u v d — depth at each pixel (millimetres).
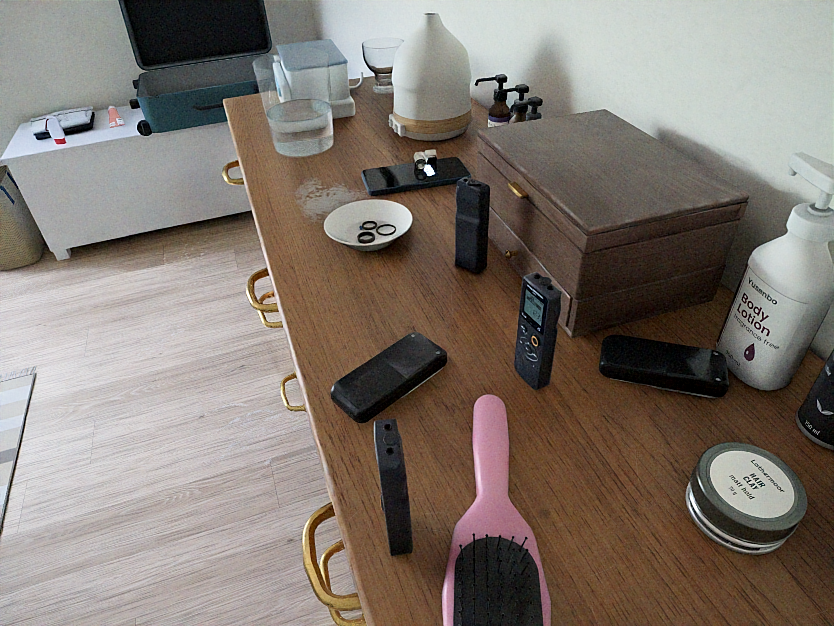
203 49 2329
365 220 727
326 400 500
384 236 694
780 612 344
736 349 490
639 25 657
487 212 595
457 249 636
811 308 425
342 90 1011
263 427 1582
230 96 2100
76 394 1707
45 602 1213
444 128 913
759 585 358
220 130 2224
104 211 2249
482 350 542
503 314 582
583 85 789
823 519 391
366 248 665
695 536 387
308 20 2489
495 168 627
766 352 462
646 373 485
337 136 971
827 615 341
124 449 1538
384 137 959
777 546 374
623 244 497
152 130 2086
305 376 524
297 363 538
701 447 444
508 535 376
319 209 771
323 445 461
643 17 648
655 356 496
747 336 474
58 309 2047
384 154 904
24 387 1730
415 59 860
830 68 461
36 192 2119
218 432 1573
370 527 403
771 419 462
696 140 620
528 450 450
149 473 1474
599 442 453
